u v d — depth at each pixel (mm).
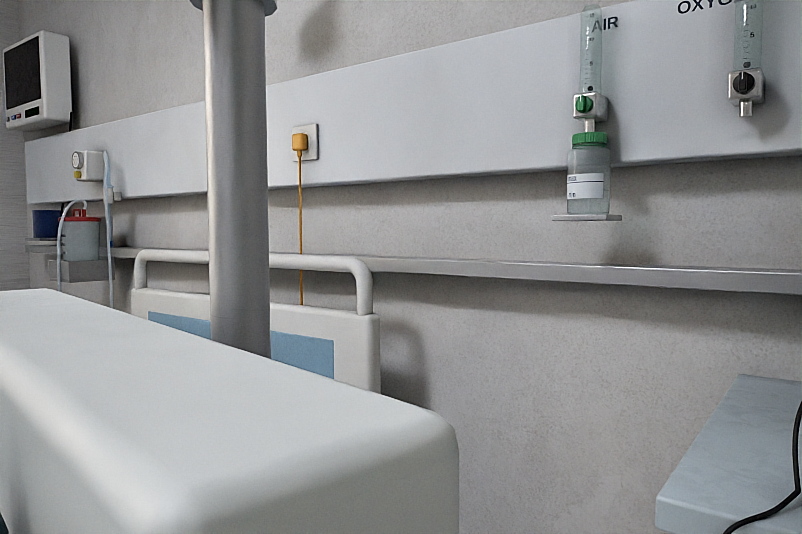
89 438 110
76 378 147
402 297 1326
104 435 108
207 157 268
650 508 1016
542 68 1021
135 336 204
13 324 231
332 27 1413
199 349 181
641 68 922
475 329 1213
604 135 923
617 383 1040
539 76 1026
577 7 1048
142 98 1955
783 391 816
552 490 1126
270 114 1463
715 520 473
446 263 1147
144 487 88
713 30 858
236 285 264
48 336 204
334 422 113
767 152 827
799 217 863
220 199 262
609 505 1060
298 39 1487
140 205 1999
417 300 1300
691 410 968
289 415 117
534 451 1145
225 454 97
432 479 111
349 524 98
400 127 1217
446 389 1265
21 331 215
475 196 1196
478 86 1100
